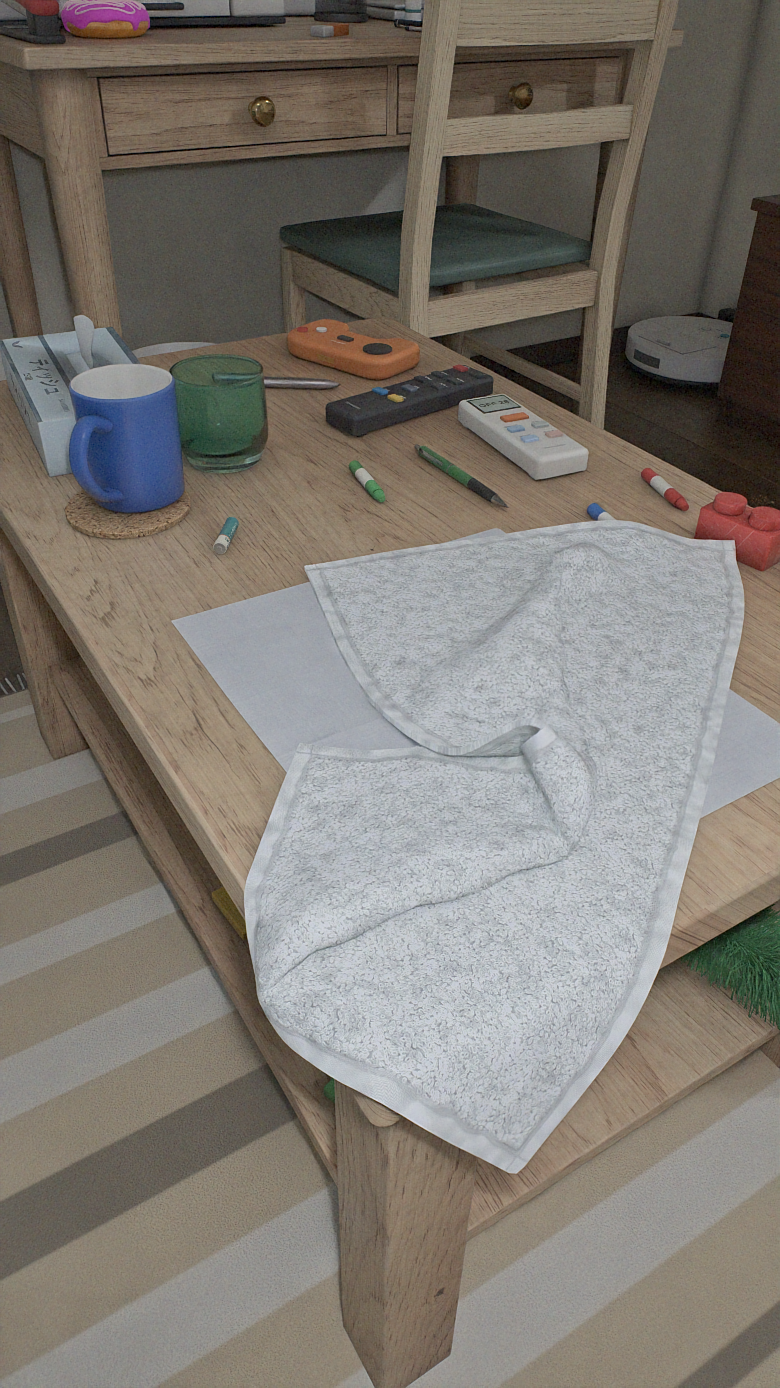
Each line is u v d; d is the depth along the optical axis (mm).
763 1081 906
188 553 756
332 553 760
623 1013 454
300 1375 714
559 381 1813
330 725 594
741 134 2344
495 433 908
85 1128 858
